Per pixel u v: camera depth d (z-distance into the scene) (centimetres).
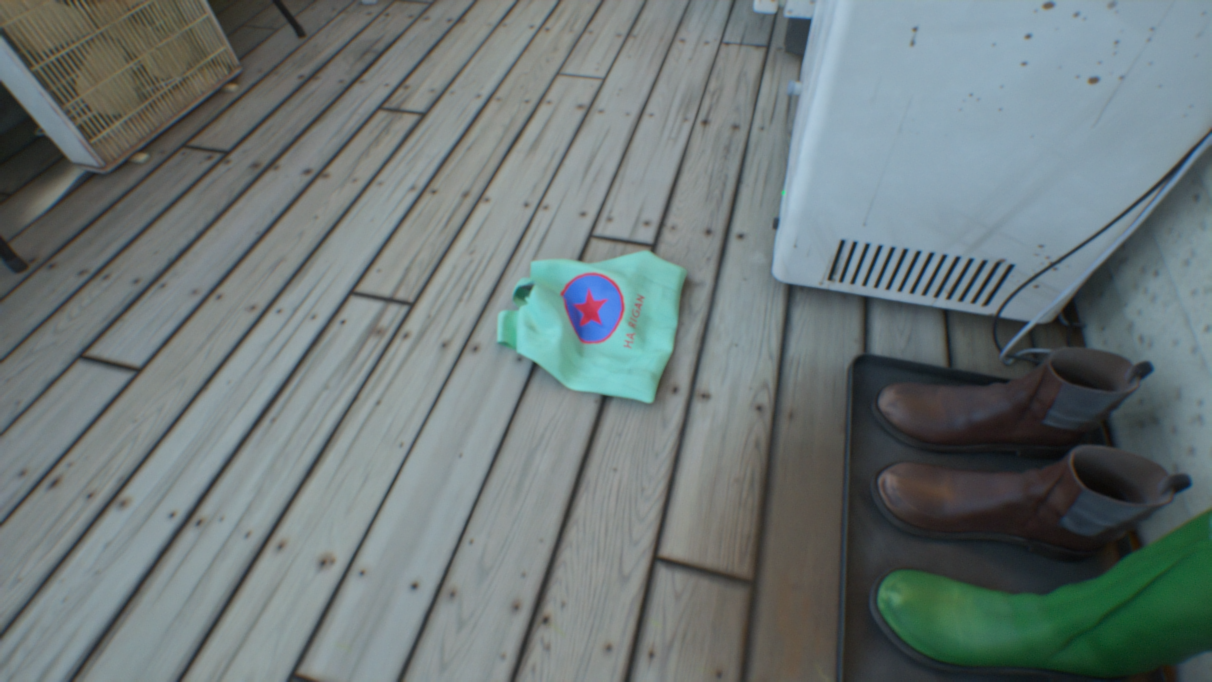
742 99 158.8
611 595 82.9
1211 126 74.9
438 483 94.3
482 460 96.5
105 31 141.0
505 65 174.7
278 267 126.1
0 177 150.3
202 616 83.4
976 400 89.8
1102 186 83.4
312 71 177.3
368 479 95.2
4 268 129.3
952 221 93.6
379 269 124.4
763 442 96.5
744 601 81.6
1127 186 82.5
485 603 82.9
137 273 126.7
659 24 187.0
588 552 86.7
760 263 121.2
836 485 91.3
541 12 195.4
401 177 143.5
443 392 104.9
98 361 112.2
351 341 112.7
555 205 135.0
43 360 113.0
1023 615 69.7
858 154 89.2
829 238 102.2
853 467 92.8
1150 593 55.8
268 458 98.2
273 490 94.7
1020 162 83.8
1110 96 74.6
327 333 114.2
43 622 83.7
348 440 99.7
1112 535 75.6
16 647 81.8
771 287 117.1
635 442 97.4
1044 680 74.3
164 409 105.0
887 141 86.5
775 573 83.7
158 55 156.4
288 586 85.4
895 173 90.0
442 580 85.1
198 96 165.3
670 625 80.3
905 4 72.8
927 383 101.6
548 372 106.7
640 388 99.9
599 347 109.1
